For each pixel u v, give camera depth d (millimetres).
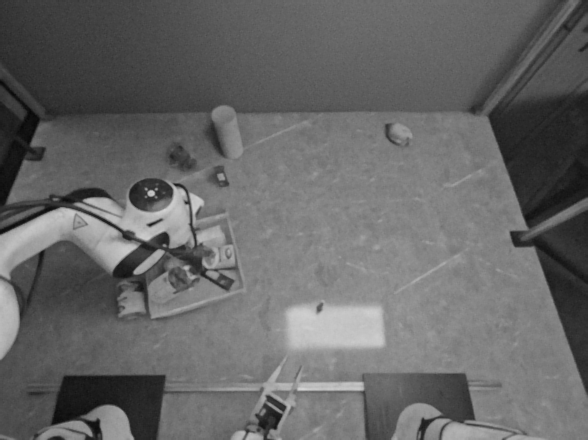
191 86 1201
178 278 896
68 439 635
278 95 1243
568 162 1979
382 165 1211
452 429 642
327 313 981
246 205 1141
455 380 877
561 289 1759
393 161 1218
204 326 966
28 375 912
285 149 1245
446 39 1031
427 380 877
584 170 1990
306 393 889
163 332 960
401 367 915
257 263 1050
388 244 1075
